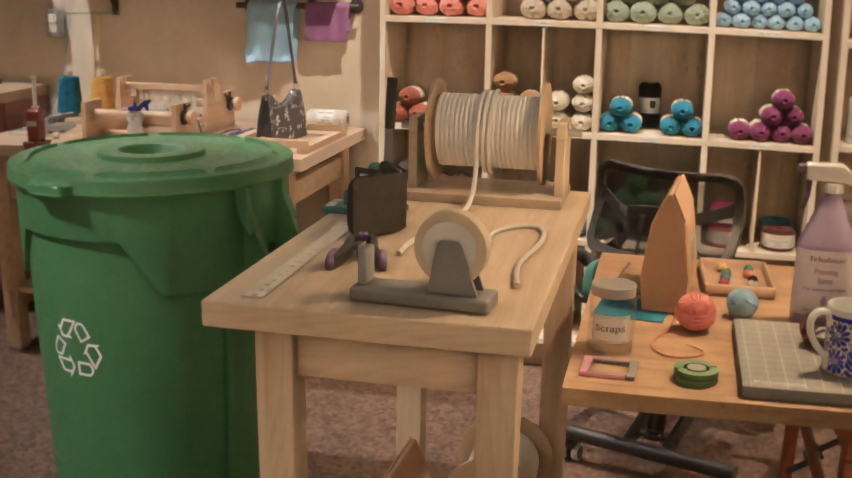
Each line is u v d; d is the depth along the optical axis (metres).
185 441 2.465
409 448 2.054
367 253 1.443
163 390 2.413
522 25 3.342
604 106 3.634
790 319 1.757
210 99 3.635
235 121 3.953
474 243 1.391
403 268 1.607
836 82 3.212
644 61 3.567
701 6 3.254
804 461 1.856
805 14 3.190
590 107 3.395
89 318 2.366
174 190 2.267
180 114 3.418
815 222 1.703
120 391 2.404
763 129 3.272
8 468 2.773
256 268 1.591
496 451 1.425
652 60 3.561
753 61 3.486
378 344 1.444
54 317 2.421
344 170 3.833
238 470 2.554
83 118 3.461
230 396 2.488
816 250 1.702
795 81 3.470
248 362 2.533
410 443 2.073
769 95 3.501
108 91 3.856
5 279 3.604
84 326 2.377
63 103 3.878
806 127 3.259
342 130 3.621
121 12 3.955
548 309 1.517
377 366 1.452
